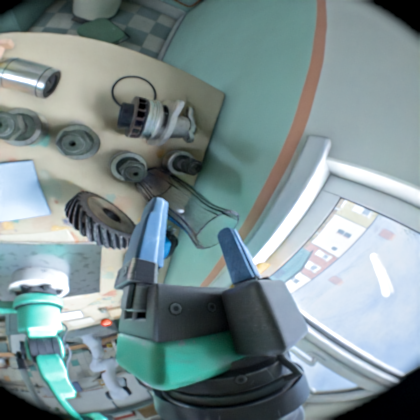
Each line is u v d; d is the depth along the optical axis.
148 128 0.158
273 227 0.189
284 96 0.171
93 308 0.417
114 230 0.168
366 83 0.076
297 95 0.155
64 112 0.133
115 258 0.345
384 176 0.098
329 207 0.265
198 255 0.383
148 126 0.155
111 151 0.209
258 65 0.185
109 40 0.315
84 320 0.417
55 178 0.175
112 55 0.112
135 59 0.132
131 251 0.055
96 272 0.317
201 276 0.378
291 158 0.186
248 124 0.235
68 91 0.118
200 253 0.375
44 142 0.139
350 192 0.228
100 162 0.208
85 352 0.762
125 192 0.266
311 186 0.171
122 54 0.117
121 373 0.591
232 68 0.233
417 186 0.066
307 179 0.150
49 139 0.142
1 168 0.109
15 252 0.163
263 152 0.221
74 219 0.139
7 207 0.134
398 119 0.066
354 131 0.113
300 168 0.155
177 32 0.432
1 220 0.132
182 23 0.387
